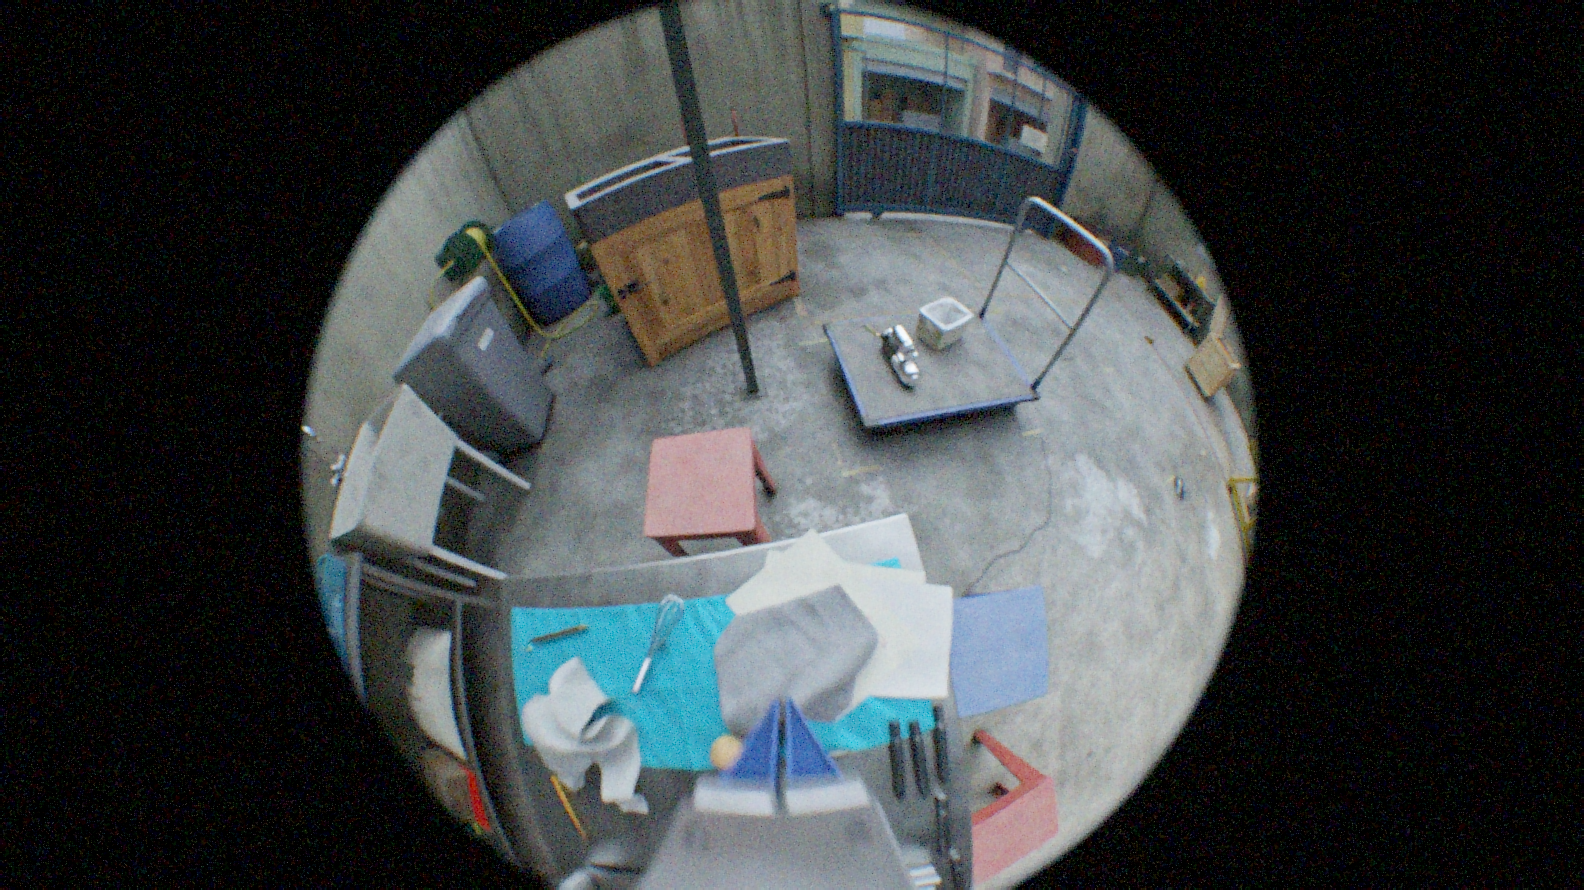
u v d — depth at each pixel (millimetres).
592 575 415
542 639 360
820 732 304
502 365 1135
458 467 1284
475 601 877
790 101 1405
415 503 637
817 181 2085
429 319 799
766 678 331
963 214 2294
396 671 510
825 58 1037
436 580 966
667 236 1114
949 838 189
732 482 782
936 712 289
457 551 1168
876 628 356
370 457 615
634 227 996
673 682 342
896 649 341
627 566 420
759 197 1164
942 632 345
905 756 275
